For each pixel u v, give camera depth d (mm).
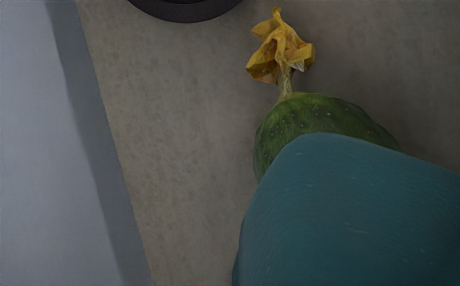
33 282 339
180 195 345
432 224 63
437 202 66
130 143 350
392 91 297
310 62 295
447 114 290
